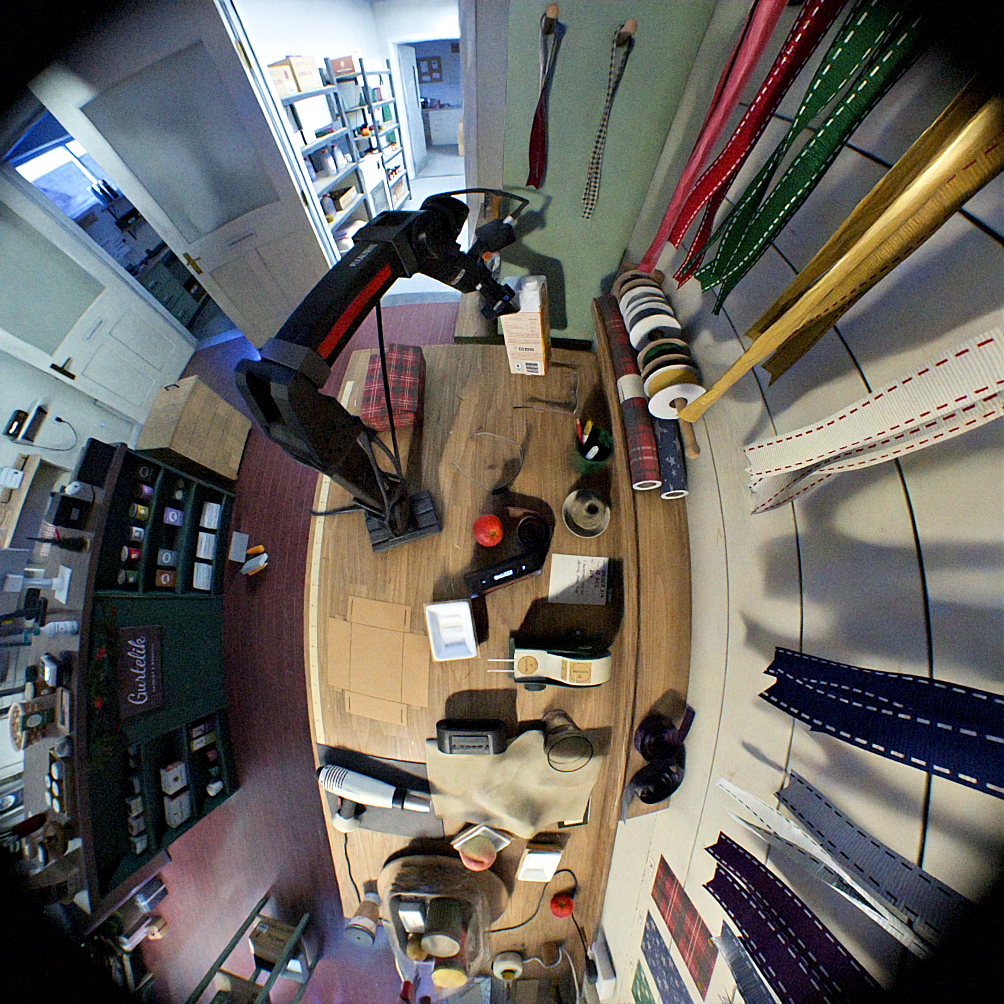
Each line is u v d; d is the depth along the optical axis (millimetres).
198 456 1164
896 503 95
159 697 658
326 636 554
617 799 251
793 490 168
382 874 321
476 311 907
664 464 371
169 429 958
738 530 277
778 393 210
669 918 134
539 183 378
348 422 267
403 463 679
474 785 462
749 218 132
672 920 129
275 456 1606
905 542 87
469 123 758
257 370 176
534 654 514
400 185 2386
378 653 552
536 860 372
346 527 629
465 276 360
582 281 660
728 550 291
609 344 449
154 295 1387
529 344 535
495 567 553
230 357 1861
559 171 374
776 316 146
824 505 161
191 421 1082
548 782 437
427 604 559
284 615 1335
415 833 402
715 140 121
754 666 211
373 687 527
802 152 74
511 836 393
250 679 1183
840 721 66
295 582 1398
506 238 326
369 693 522
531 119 272
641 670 323
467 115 718
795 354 155
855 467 109
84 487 559
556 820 421
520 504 663
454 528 642
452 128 3585
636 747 282
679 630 338
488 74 538
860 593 116
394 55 1222
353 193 1579
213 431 1273
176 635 880
